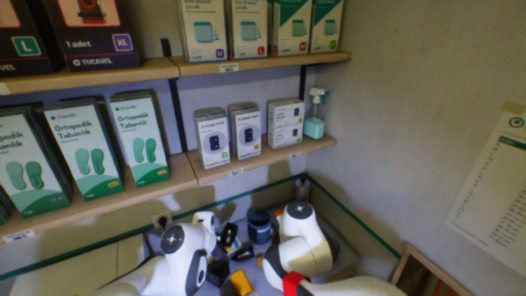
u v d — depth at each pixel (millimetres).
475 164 671
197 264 601
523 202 597
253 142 967
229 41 791
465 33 628
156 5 777
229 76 997
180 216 1180
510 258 646
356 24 922
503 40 567
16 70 551
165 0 783
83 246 1005
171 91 899
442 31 674
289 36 844
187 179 855
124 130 714
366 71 928
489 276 702
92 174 726
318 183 1389
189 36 683
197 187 1156
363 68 938
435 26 686
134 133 732
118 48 625
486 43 595
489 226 674
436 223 811
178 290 574
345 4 948
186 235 595
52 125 628
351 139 1078
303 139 1135
